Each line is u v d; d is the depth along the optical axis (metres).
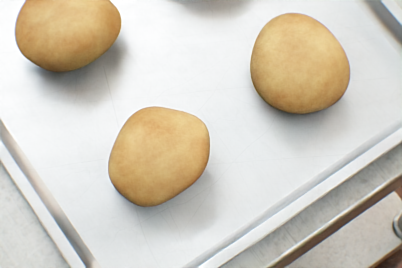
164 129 0.801
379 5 0.878
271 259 0.817
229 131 0.850
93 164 0.839
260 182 0.835
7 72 0.867
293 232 0.825
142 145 0.792
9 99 0.859
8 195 0.834
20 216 0.828
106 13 0.840
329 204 0.833
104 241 0.817
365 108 0.858
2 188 0.836
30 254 0.817
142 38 0.879
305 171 0.839
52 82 0.864
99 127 0.851
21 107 0.856
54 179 0.835
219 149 0.845
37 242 0.821
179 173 0.796
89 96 0.860
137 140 0.794
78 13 0.831
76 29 0.827
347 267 1.481
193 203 0.829
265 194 0.832
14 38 0.878
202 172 0.805
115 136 0.848
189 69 0.869
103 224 0.822
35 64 0.848
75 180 0.835
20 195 0.834
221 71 0.869
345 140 0.848
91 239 0.818
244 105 0.858
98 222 0.823
